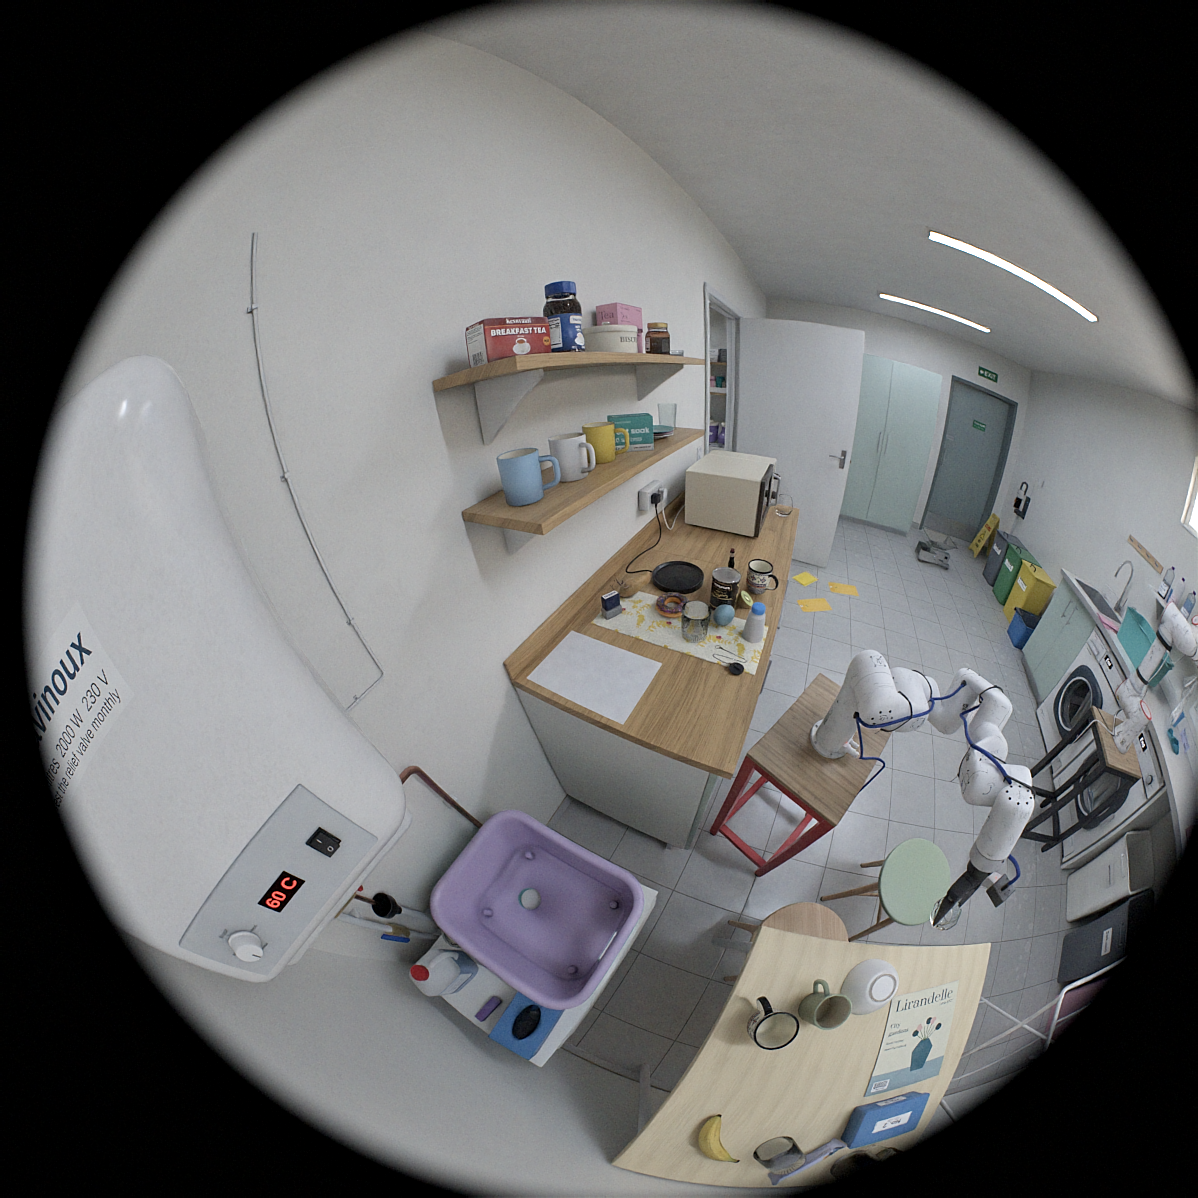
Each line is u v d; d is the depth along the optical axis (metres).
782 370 2.131
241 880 0.089
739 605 1.056
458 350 0.488
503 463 0.556
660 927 0.961
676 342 1.252
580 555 1.063
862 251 1.107
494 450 0.656
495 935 0.603
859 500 3.414
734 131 0.378
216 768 0.100
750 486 1.295
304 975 0.190
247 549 0.275
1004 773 0.281
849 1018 0.246
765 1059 0.221
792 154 0.435
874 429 2.884
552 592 0.980
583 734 0.873
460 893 0.628
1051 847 0.526
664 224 0.863
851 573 2.771
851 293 2.024
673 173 0.719
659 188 0.733
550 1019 0.408
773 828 1.249
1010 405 1.999
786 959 0.409
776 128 0.309
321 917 0.159
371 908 0.489
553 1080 0.293
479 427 0.602
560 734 0.955
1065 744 0.630
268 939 0.086
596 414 0.932
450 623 0.672
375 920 0.493
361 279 0.266
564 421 0.822
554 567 0.959
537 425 0.743
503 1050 0.363
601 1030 0.601
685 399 1.495
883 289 1.627
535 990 0.412
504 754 0.934
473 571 0.699
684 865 1.169
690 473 1.389
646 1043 0.550
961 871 0.786
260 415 0.236
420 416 0.479
